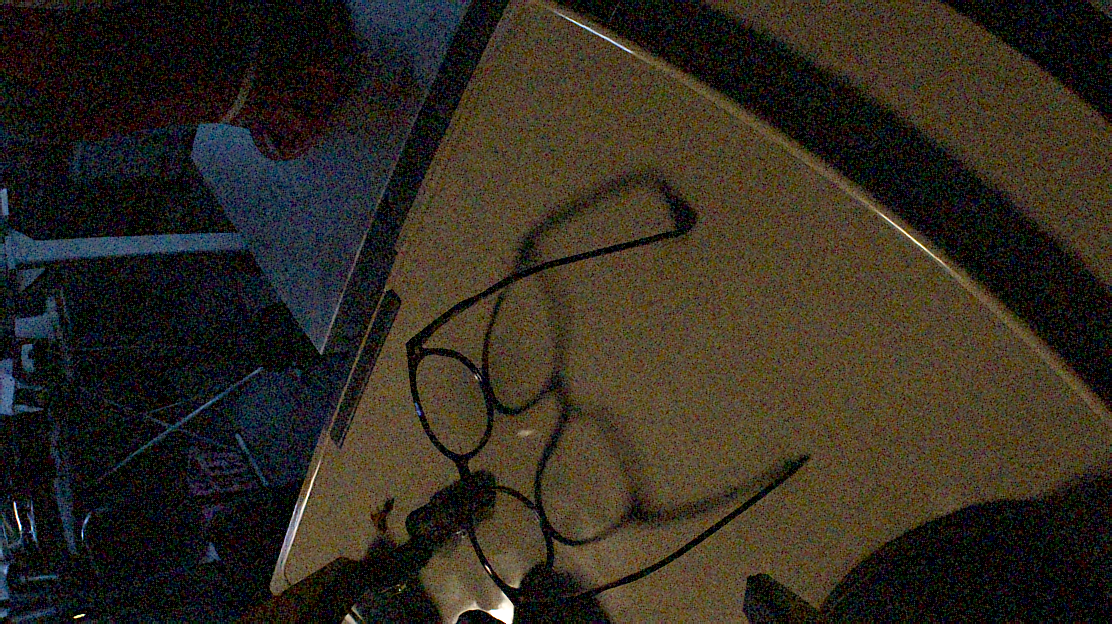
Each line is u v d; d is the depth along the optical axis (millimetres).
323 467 449
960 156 204
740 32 255
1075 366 167
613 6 294
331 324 640
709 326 259
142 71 459
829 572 232
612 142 279
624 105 273
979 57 192
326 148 622
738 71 258
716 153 250
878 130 224
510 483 335
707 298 259
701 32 266
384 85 559
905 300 208
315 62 591
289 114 617
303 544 485
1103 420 159
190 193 2728
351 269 609
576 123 290
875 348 217
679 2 271
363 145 584
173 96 504
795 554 241
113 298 3234
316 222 642
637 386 283
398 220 612
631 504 290
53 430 1694
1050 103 176
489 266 330
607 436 295
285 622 86
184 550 3361
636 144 272
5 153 2222
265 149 684
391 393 389
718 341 257
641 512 287
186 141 2672
